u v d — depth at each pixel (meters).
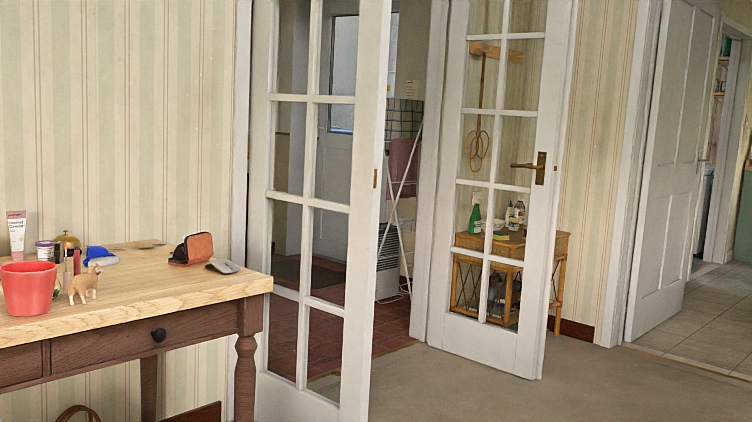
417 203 3.684
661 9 3.422
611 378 3.158
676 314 4.314
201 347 2.381
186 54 2.169
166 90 2.134
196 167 2.259
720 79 7.604
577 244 3.673
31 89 1.828
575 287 3.700
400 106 3.933
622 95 3.444
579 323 3.685
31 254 1.853
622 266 3.539
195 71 2.203
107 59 1.975
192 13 2.164
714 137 7.693
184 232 2.260
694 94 3.979
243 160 2.383
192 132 2.228
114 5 1.968
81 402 2.068
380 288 4.206
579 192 3.642
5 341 1.269
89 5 1.913
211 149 2.294
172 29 2.119
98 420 1.875
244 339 1.761
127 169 2.072
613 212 3.523
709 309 4.480
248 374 1.770
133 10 2.014
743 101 5.818
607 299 3.567
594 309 3.635
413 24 4.319
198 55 2.203
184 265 1.804
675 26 3.544
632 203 3.517
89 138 1.968
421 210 3.468
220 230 2.371
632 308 3.650
